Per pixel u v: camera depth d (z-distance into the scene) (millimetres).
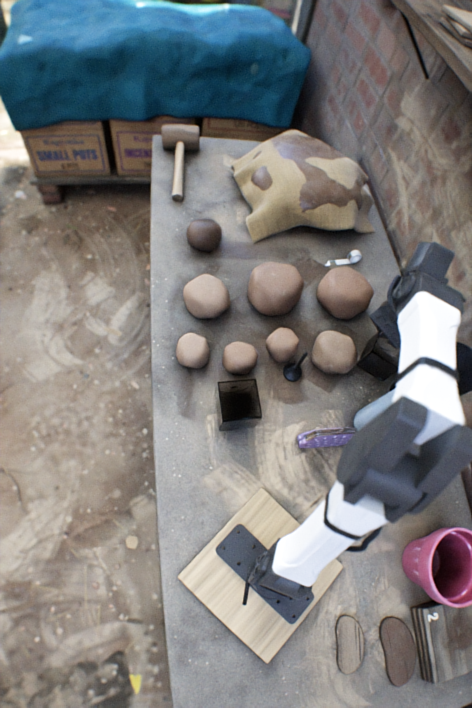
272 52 1235
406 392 342
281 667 574
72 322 1553
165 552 613
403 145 911
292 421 745
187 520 640
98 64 1170
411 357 380
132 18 1147
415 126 851
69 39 1107
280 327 821
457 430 308
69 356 1500
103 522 1295
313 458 724
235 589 599
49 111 1305
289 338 755
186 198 917
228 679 554
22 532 1225
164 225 871
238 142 1044
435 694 592
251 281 778
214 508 656
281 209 858
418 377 339
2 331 1483
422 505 340
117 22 1134
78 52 1118
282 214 868
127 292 1661
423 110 810
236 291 836
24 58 1093
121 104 1347
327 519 397
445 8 489
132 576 1247
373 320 648
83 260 1683
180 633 569
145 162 1658
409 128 872
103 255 1713
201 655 561
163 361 742
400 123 906
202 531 638
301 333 826
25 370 1443
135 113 1377
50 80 1189
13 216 1708
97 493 1329
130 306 1637
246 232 909
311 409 762
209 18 1358
